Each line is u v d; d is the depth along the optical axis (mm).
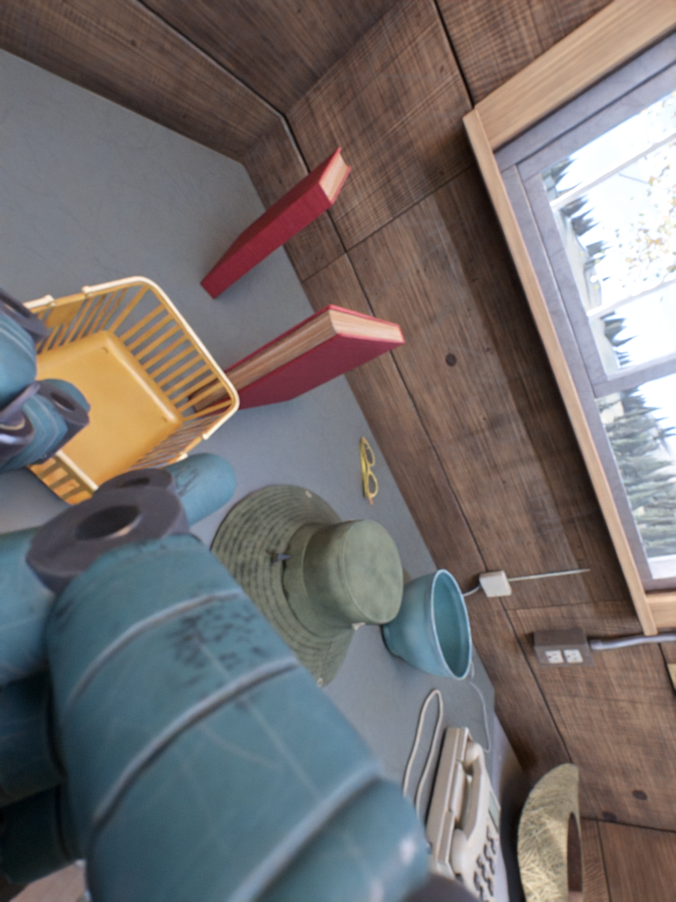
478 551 865
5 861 86
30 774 75
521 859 736
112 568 61
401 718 573
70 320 280
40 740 76
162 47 456
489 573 864
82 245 365
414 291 700
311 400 640
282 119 673
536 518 777
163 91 513
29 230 326
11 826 88
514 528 805
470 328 688
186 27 447
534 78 517
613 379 658
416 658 546
